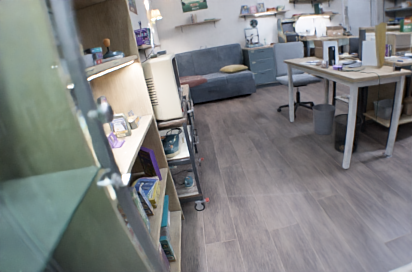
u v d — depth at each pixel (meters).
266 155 1.966
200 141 2.471
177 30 4.051
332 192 1.367
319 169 1.626
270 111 2.961
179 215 1.331
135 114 1.100
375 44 1.379
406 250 0.845
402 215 1.028
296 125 2.423
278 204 1.385
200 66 4.157
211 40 4.184
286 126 2.445
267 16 4.063
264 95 3.705
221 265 1.050
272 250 1.076
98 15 0.890
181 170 1.695
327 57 1.734
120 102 1.068
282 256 1.028
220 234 1.248
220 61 4.156
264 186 1.582
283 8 3.888
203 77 3.738
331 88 3.512
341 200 1.280
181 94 1.377
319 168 1.638
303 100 3.161
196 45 4.199
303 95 3.380
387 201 1.155
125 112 1.091
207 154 2.173
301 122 2.472
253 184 1.627
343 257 0.924
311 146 1.958
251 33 4.183
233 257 1.084
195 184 1.500
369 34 1.651
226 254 1.109
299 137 2.157
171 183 1.284
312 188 1.451
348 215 1.155
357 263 0.871
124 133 0.869
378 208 1.130
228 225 1.303
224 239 1.208
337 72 1.418
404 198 1.131
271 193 1.497
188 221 1.389
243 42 4.246
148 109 1.096
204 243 1.204
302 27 4.188
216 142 2.381
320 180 1.508
